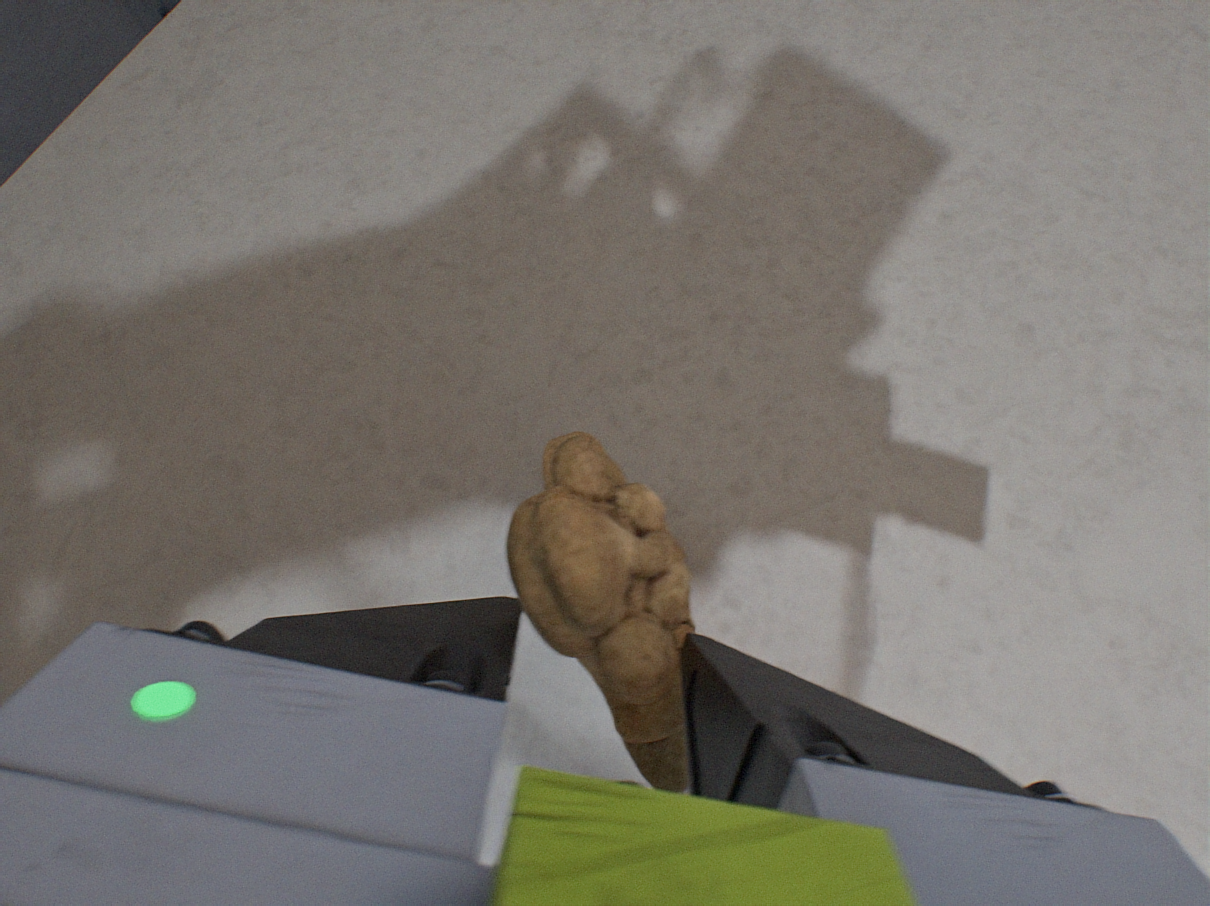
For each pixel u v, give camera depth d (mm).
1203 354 266
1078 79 316
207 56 382
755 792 93
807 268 297
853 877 53
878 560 254
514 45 359
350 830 60
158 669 72
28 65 1266
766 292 295
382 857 58
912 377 276
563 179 327
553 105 343
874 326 285
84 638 74
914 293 288
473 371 297
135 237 343
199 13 396
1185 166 295
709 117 330
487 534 273
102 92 382
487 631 114
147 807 57
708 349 289
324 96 362
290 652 85
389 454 288
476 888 57
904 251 295
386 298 315
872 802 77
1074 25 327
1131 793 220
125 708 67
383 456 288
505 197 327
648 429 280
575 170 328
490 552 270
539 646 256
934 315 284
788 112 326
